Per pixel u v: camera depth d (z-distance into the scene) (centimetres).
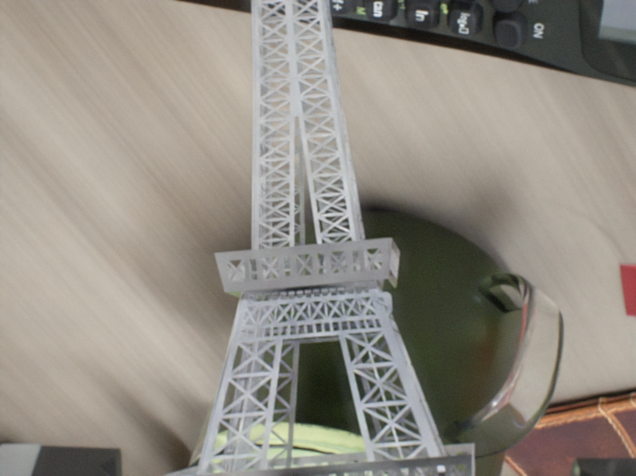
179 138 51.6
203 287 57.4
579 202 49.2
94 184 54.5
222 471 20.7
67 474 20.1
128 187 54.2
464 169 49.4
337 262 21.2
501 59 45.6
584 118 46.5
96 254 57.5
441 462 20.1
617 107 45.8
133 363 62.3
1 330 62.9
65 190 55.2
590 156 47.6
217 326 59.0
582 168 48.0
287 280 21.3
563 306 53.1
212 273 56.6
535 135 47.5
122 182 54.1
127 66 49.7
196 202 53.9
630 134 46.5
